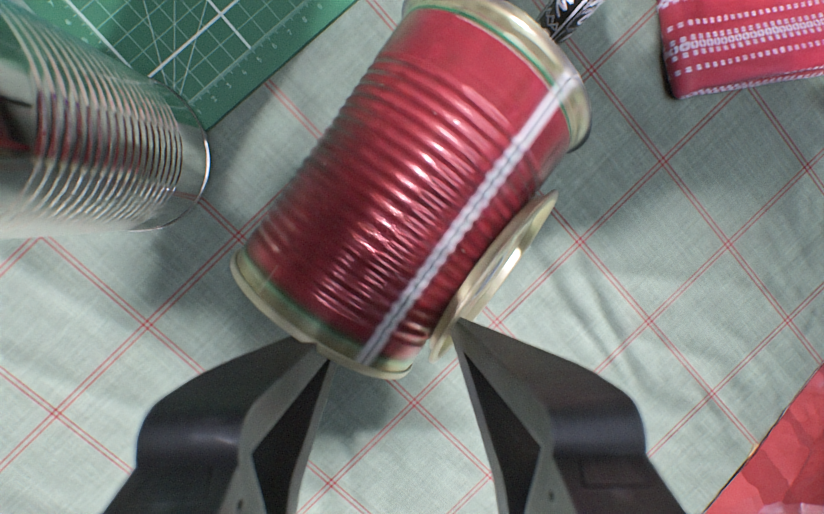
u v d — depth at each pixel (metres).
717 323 0.217
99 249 0.178
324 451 0.200
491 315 0.202
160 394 0.188
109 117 0.113
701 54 0.182
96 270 0.179
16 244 0.174
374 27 0.180
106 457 0.189
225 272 0.185
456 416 0.206
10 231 0.105
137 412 0.188
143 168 0.131
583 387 0.076
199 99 0.173
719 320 0.217
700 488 0.228
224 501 0.059
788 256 0.217
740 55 0.184
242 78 0.174
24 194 0.095
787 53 0.186
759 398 0.225
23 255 0.175
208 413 0.067
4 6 0.091
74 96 0.101
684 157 0.204
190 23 0.169
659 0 0.187
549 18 0.143
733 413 0.225
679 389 0.219
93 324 0.181
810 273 0.220
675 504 0.060
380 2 0.179
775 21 0.188
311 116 0.182
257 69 0.174
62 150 0.099
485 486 0.213
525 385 0.078
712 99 0.202
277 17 0.173
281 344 0.104
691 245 0.210
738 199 0.210
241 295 0.187
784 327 0.222
